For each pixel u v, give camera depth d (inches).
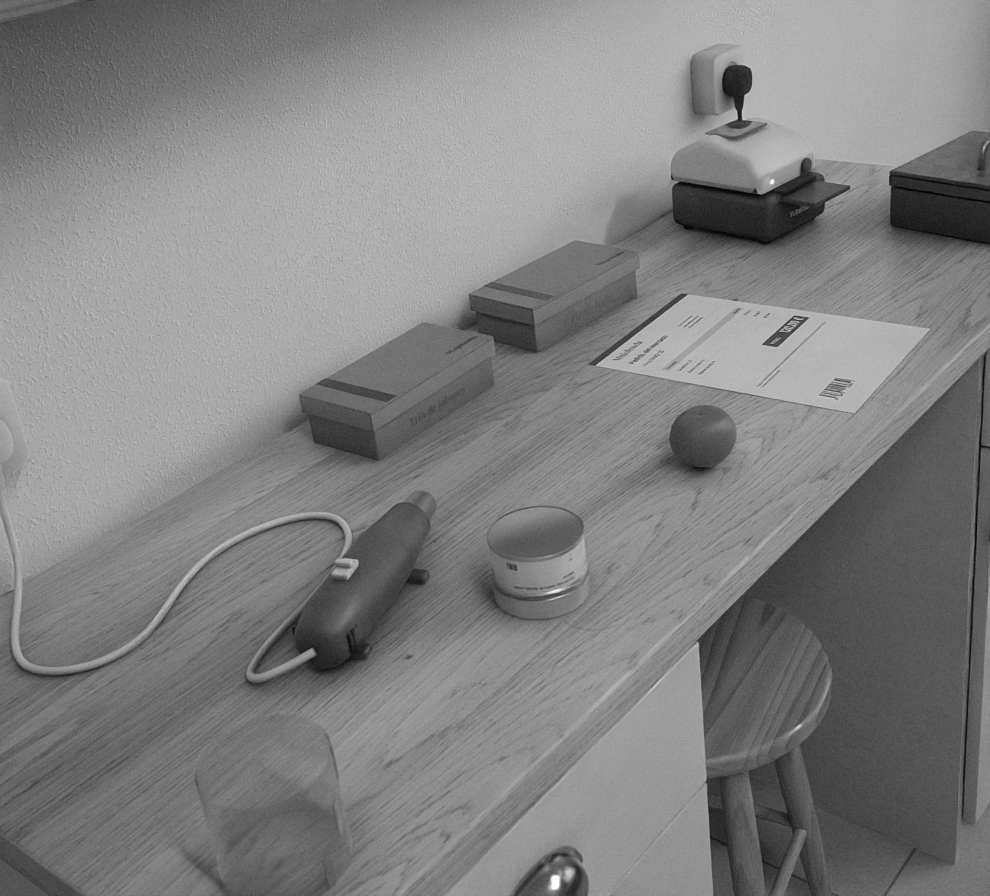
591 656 37.81
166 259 47.68
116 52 44.46
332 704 37.16
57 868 32.61
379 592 39.32
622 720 37.16
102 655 40.54
